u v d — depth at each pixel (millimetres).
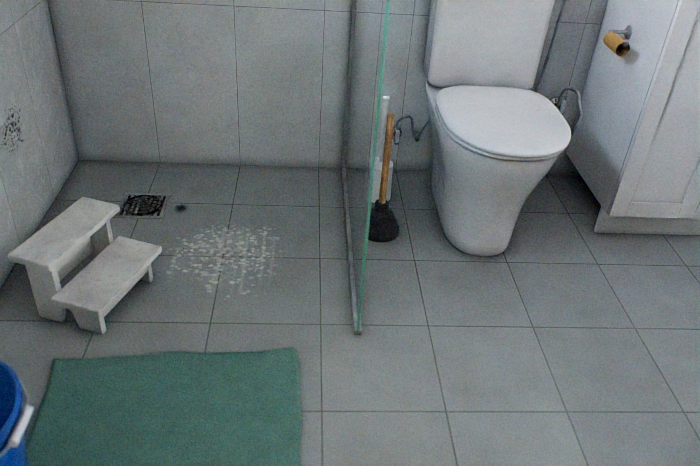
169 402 1538
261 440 1466
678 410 1627
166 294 1862
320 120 2410
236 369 1636
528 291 1977
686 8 1784
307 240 2122
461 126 1839
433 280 1992
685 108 1965
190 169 2448
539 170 1827
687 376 1725
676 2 1798
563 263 2107
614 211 2159
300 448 1464
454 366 1702
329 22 2206
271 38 2227
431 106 2085
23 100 1959
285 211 2254
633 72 2026
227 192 2332
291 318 1813
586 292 1991
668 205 2156
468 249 2101
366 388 1621
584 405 1621
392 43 2258
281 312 1830
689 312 1943
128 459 1405
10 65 1867
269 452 1441
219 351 1693
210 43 2226
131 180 2357
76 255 1825
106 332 1723
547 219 2319
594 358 1759
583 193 2487
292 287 1922
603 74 2230
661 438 1551
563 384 1674
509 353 1754
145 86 2302
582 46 2298
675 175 2100
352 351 1723
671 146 2038
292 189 2377
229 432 1478
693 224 2268
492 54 2111
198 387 1580
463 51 2100
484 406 1598
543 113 1943
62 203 2208
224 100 2346
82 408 1507
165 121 2381
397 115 2414
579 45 2296
